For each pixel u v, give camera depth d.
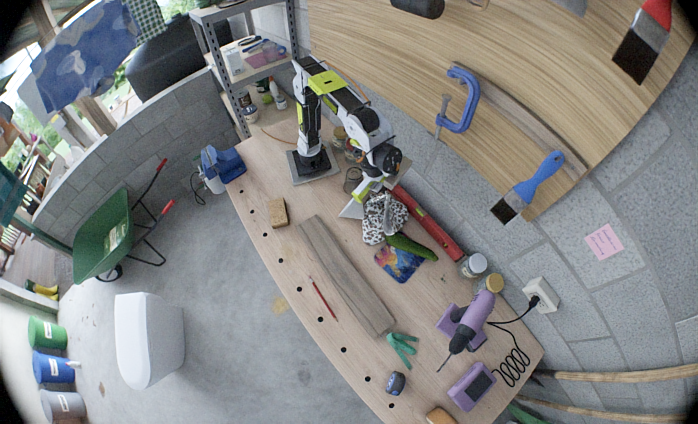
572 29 0.155
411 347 0.605
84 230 1.067
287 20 0.732
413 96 0.540
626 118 0.155
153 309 1.017
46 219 0.700
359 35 0.535
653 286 0.179
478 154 0.479
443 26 0.340
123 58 0.502
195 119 1.437
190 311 1.380
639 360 0.198
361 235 0.790
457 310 0.568
